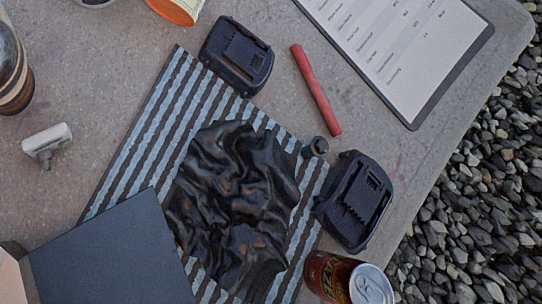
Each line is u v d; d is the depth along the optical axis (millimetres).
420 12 765
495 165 1396
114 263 573
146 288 576
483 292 1288
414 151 695
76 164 703
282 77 740
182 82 737
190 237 652
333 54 750
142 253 595
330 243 656
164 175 690
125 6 789
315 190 676
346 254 650
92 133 718
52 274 534
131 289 567
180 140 706
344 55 745
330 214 635
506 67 738
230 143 695
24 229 674
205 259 634
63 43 770
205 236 656
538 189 1372
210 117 717
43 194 690
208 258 637
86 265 556
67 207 683
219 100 725
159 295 579
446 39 748
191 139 688
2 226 677
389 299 530
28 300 545
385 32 755
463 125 707
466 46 743
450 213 1354
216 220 636
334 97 726
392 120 711
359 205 629
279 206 665
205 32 769
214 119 716
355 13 768
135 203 623
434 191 1362
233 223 645
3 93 604
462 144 1417
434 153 693
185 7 693
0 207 686
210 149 666
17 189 694
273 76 741
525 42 751
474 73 733
